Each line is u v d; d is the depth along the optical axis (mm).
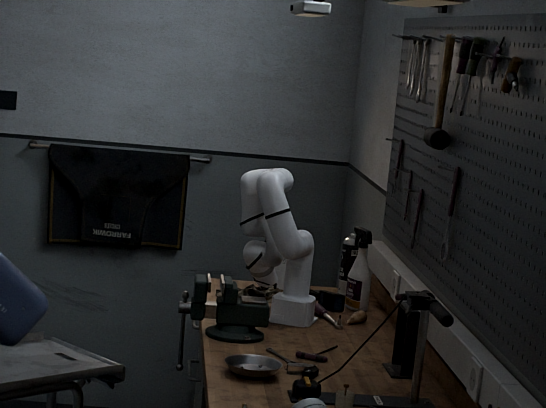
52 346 3091
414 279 3541
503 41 2801
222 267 5185
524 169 2560
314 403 1671
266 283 3756
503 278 2650
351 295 3910
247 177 3668
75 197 5040
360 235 3904
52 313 5151
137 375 5224
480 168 2927
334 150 5152
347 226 5050
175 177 5027
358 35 5088
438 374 3148
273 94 5094
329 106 5122
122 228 5035
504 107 2753
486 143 2889
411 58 3828
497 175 2769
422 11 3851
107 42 5001
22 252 5100
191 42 5032
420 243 3537
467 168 3055
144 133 5071
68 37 4983
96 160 4984
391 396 2954
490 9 3002
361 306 3891
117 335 5190
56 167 4978
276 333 3512
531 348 2404
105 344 5191
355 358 3313
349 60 5101
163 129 5076
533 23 2568
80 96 5025
